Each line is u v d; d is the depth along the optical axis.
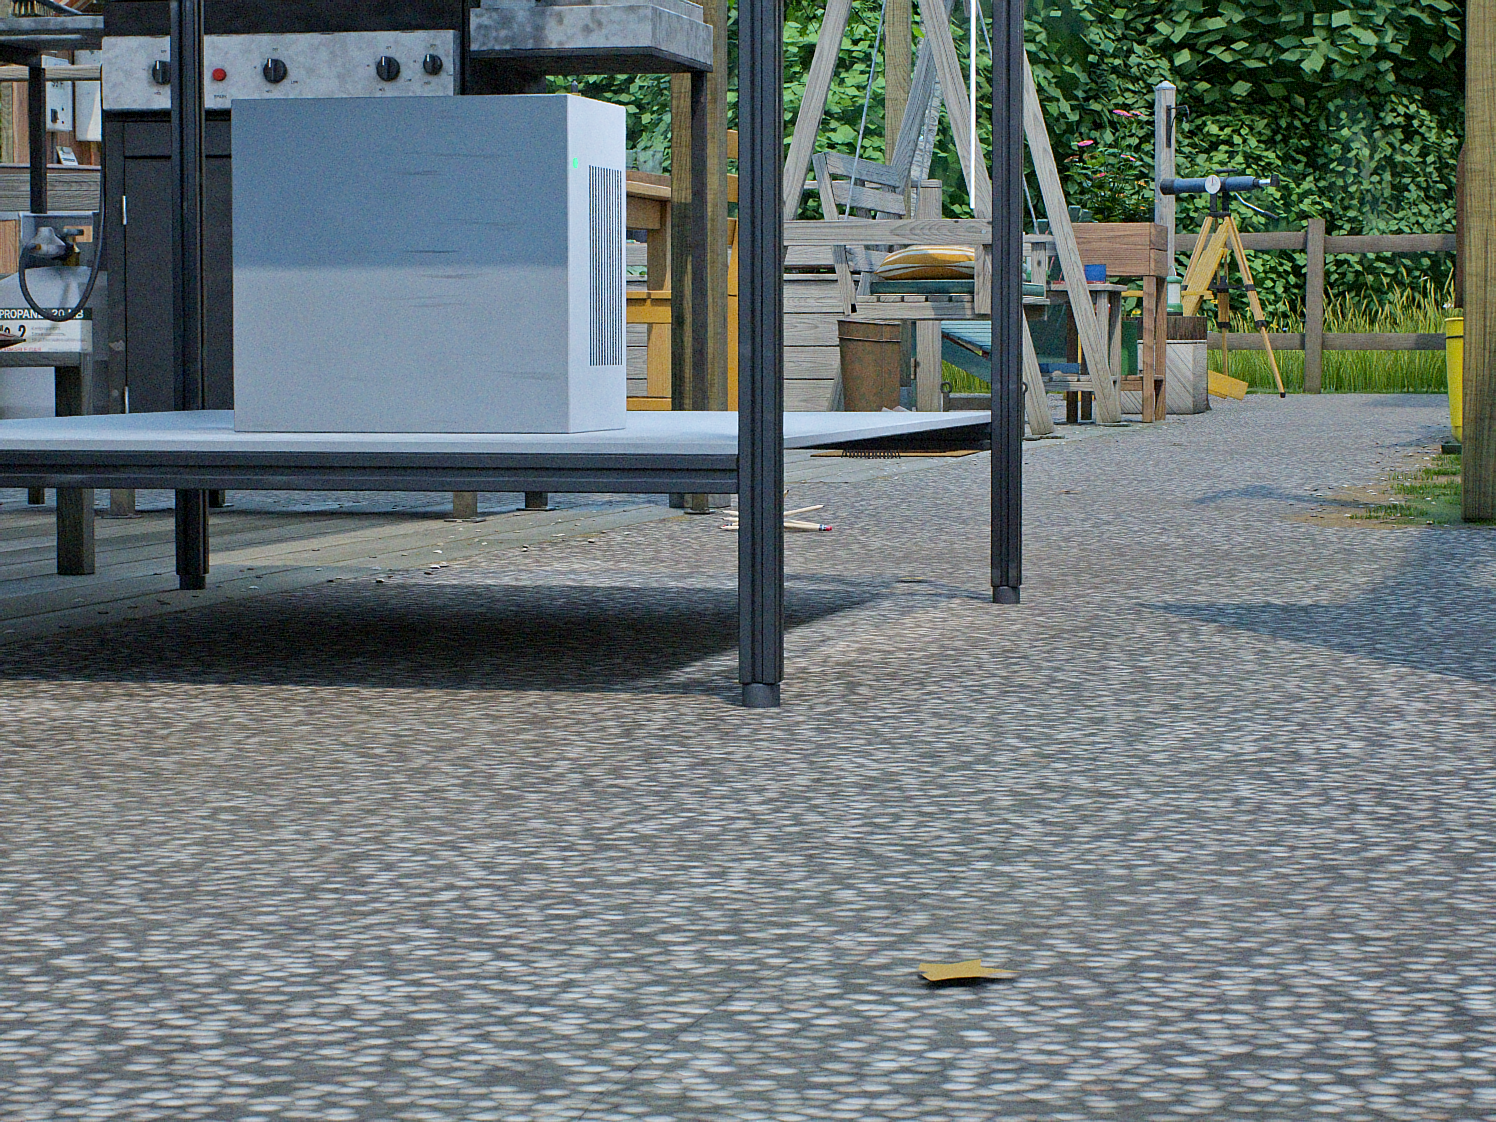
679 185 6.990
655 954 1.916
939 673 3.532
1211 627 4.095
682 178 6.988
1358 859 2.267
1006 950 1.929
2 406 6.754
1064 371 13.919
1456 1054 1.649
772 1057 1.642
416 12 6.433
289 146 3.512
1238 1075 1.601
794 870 2.219
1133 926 2.008
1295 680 3.459
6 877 2.196
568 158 3.451
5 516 6.693
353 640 3.931
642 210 10.390
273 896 2.119
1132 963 1.889
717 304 6.990
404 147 3.486
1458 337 10.142
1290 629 4.069
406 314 3.495
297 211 3.514
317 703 3.247
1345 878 2.187
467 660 3.682
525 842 2.345
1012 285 4.446
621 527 6.308
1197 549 5.623
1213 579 4.917
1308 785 2.643
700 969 1.870
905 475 8.729
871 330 10.215
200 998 1.790
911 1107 1.535
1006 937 1.971
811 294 14.340
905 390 14.696
